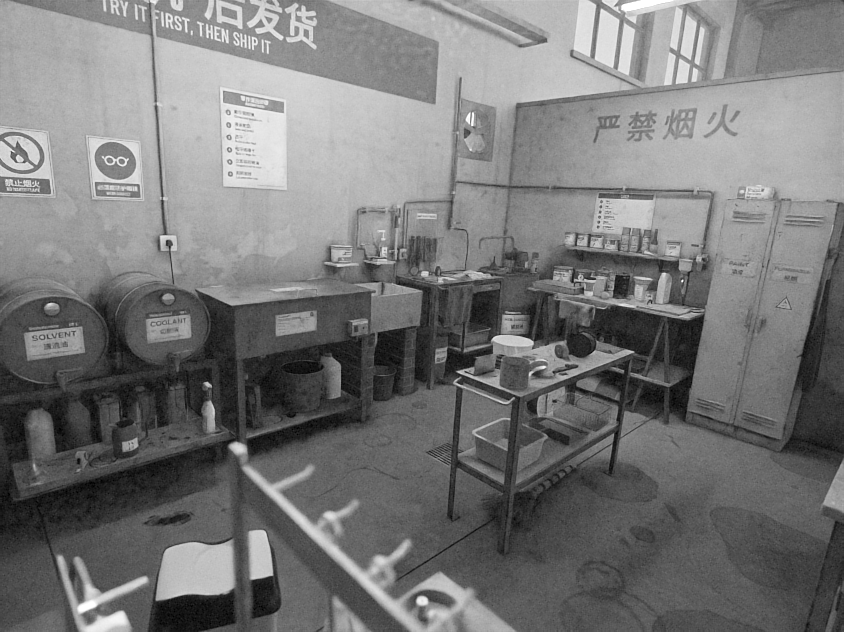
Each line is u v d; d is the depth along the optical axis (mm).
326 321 2951
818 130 3168
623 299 3920
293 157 3296
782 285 3091
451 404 3706
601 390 3978
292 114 3231
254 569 1345
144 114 2660
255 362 3409
